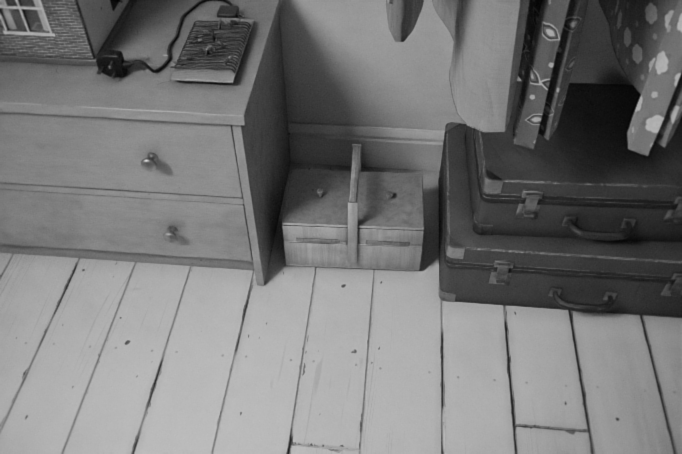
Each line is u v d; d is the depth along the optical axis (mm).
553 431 1370
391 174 1643
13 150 1365
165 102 1255
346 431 1371
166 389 1437
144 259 1657
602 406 1406
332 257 1615
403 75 1689
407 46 1628
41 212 1497
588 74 1639
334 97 1757
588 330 1532
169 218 1472
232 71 1293
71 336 1527
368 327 1539
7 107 1265
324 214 1554
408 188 1610
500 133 1452
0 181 1436
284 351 1498
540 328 1536
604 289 1502
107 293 1607
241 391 1432
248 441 1358
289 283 1625
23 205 1485
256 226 1472
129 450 1346
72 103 1254
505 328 1541
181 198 1421
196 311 1571
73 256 1674
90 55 1316
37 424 1384
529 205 1388
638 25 1147
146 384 1444
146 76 1310
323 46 1649
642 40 1145
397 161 1874
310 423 1383
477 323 1546
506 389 1433
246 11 1469
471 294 1558
